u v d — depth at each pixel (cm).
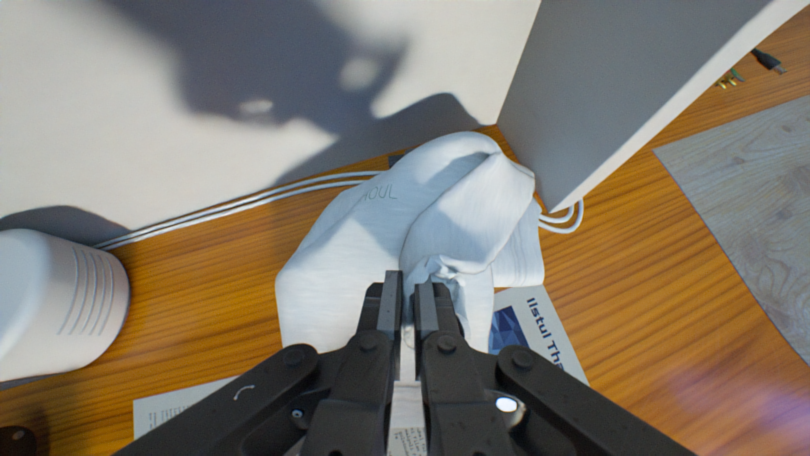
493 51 16.4
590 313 16.9
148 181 16.6
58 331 12.8
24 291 11.8
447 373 6.1
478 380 5.8
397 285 9.8
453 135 15.4
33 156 12.0
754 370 14.5
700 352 15.2
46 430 14.5
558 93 15.3
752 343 15.1
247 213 20.9
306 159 20.2
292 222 20.4
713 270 17.4
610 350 15.8
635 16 9.6
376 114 18.4
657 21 8.8
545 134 17.6
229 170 18.5
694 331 15.8
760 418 13.4
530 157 20.1
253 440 6.0
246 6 10.3
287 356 6.3
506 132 22.3
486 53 16.4
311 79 14.4
